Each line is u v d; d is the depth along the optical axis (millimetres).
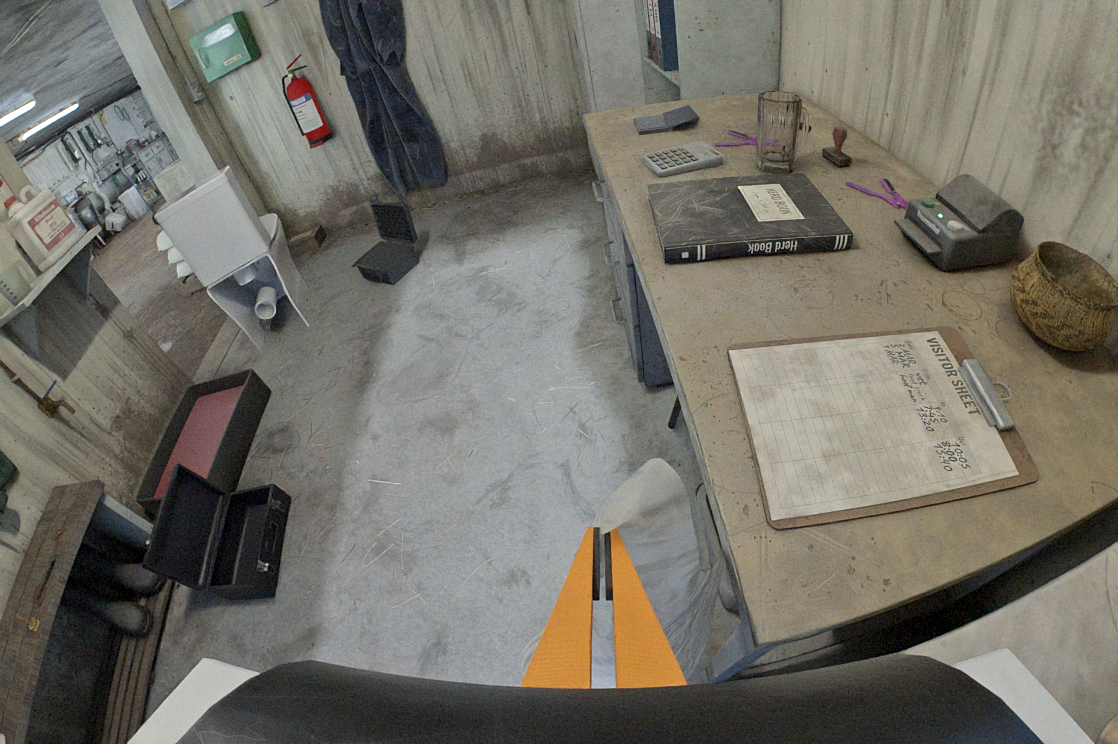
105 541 1158
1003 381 420
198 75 1797
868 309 529
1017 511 326
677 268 637
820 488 388
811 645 774
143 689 912
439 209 2615
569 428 1414
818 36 923
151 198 6069
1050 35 349
